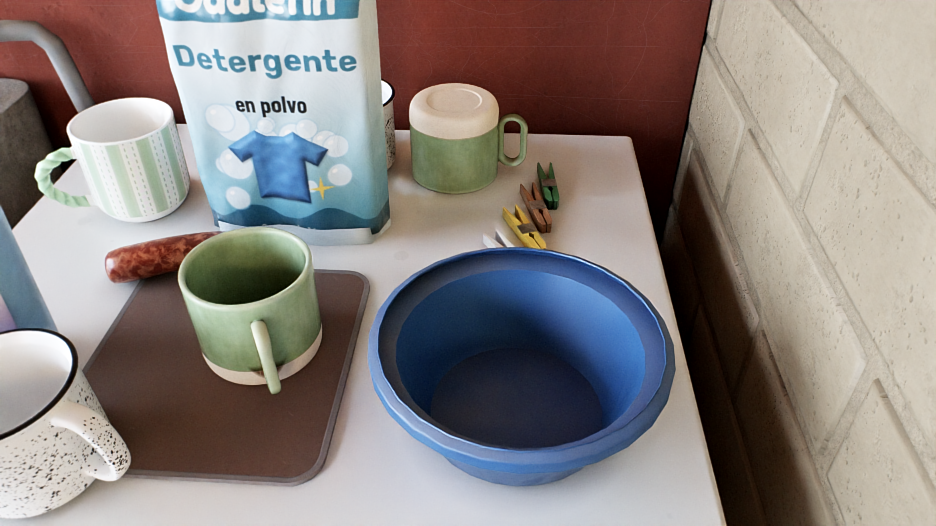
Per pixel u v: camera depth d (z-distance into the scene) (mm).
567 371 539
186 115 604
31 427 407
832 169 484
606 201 723
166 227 686
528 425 500
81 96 851
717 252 730
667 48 817
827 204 489
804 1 537
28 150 848
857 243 446
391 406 424
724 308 702
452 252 658
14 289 487
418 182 744
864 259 437
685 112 864
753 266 625
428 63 842
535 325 550
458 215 703
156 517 449
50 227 685
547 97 861
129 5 818
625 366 493
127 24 832
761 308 613
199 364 544
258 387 527
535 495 462
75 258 649
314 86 575
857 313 444
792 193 556
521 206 716
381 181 647
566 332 541
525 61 835
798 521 518
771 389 577
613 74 839
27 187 848
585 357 535
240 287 567
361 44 557
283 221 658
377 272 635
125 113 700
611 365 510
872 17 437
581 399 518
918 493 372
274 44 555
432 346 524
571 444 414
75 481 447
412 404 436
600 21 802
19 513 438
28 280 503
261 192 639
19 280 492
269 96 578
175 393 522
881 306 416
